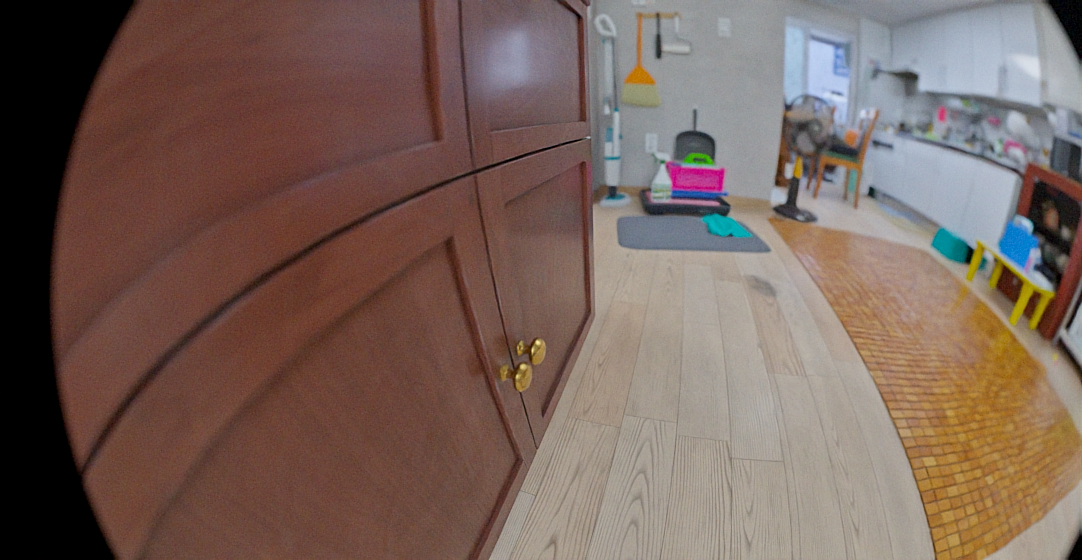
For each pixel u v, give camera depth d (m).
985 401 0.402
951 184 1.297
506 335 0.344
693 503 0.436
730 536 0.377
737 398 0.620
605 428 0.581
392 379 0.190
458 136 0.214
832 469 0.435
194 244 0.054
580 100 0.497
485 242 0.284
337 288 0.135
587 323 0.717
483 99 0.233
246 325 0.083
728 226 1.460
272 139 0.085
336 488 0.133
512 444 0.397
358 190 0.139
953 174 1.252
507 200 0.307
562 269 0.527
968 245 1.205
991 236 0.920
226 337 0.072
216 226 0.067
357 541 0.139
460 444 0.276
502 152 0.281
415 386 0.214
